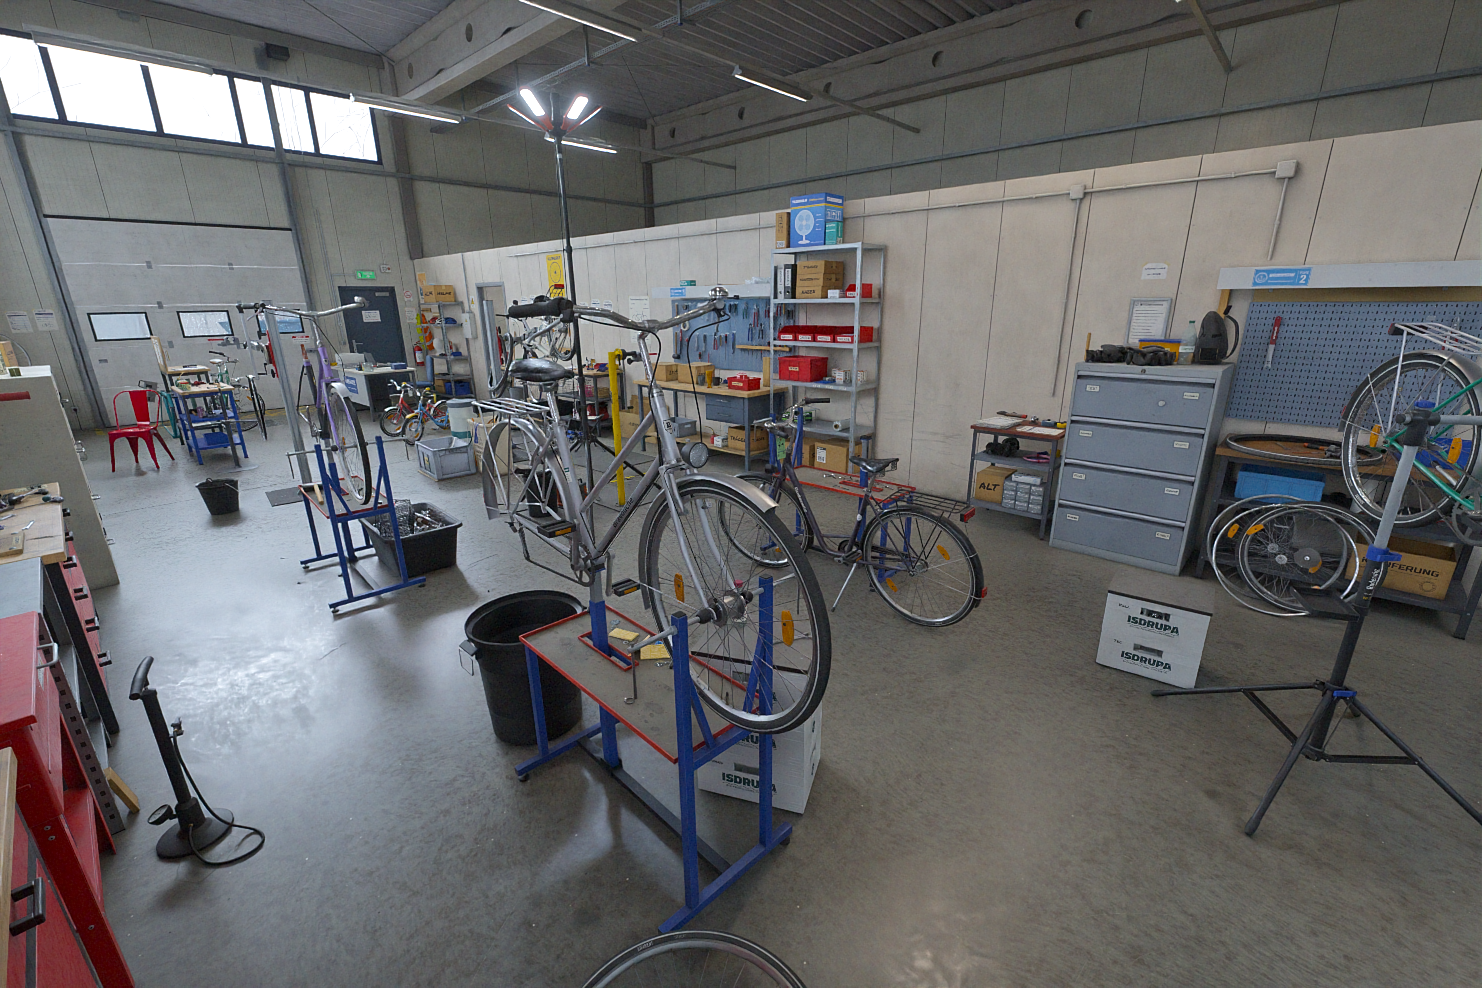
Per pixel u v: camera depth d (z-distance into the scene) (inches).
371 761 97.97
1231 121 327.49
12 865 45.47
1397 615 138.24
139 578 165.35
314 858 80.76
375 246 464.68
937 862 79.23
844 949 68.72
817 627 54.80
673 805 88.80
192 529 201.60
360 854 81.31
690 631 135.66
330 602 145.59
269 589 158.08
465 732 104.44
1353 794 88.85
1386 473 129.52
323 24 389.24
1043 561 169.25
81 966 54.21
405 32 401.78
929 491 228.55
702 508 66.33
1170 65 338.95
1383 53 286.63
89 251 356.90
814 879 77.14
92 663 100.93
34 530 104.72
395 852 81.57
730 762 88.08
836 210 221.34
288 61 407.20
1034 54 373.75
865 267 225.52
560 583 159.63
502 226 530.64
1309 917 71.32
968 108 413.29
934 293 210.44
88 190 354.09
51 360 356.49
